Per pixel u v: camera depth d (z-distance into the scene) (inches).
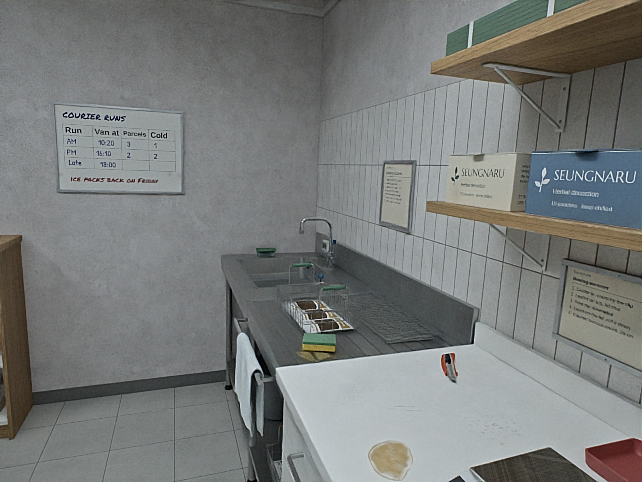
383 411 35.64
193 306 102.23
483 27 34.64
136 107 90.98
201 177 97.80
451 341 53.17
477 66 37.12
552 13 28.17
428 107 60.13
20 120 84.60
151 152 93.16
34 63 83.78
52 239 89.98
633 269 33.60
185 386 104.66
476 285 51.18
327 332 54.99
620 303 34.31
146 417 91.30
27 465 75.65
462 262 53.60
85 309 94.43
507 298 46.43
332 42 95.51
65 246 91.02
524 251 40.50
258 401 49.27
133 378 100.44
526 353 43.02
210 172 98.27
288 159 103.79
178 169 95.58
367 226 79.84
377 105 75.10
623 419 33.77
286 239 107.09
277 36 98.06
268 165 102.43
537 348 42.68
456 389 39.77
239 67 96.47
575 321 38.20
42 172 87.33
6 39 81.68
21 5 81.56
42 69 84.37
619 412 34.06
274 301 67.28
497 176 35.04
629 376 34.04
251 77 97.70
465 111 52.55
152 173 93.94
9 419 81.65
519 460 26.48
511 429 33.81
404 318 58.58
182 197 97.18
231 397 100.51
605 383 35.96
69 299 93.02
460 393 39.07
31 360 92.59
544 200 30.60
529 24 29.29
